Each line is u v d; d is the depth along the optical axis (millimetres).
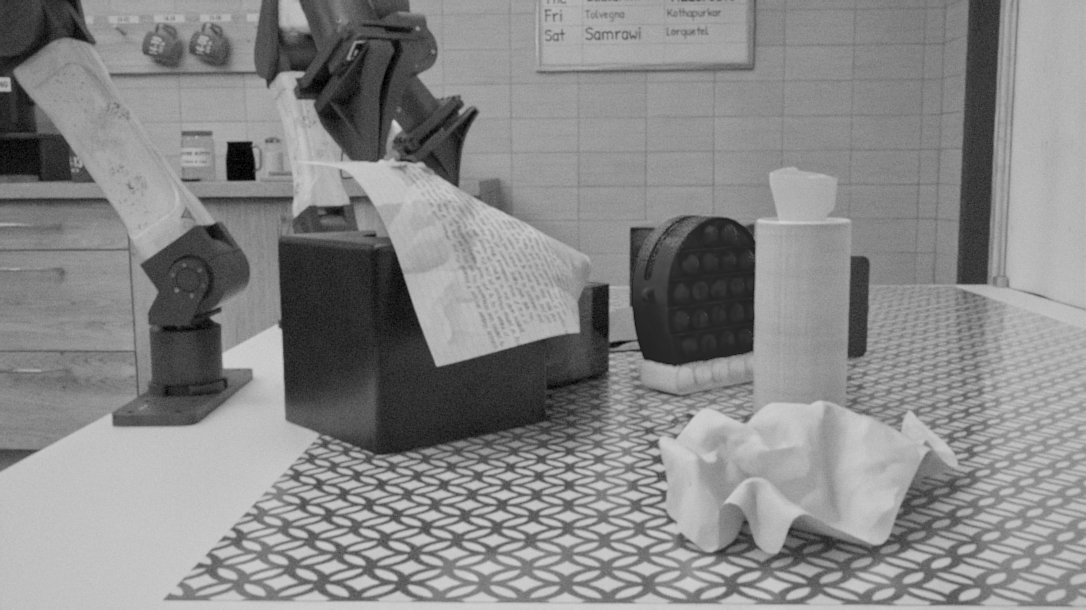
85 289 3038
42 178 3338
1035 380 1026
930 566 558
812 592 526
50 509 665
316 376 839
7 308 3057
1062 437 815
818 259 839
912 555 574
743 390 991
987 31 3092
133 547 598
